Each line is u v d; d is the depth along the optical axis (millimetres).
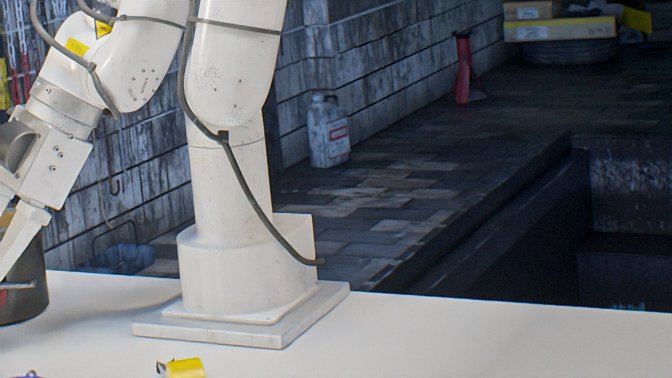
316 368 1242
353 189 5225
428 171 5392
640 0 9795
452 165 5452
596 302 5460
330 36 5842
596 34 7401
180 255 1388
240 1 1241
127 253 4550
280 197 5219
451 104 6767
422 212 4785
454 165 5449
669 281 5298
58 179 1353
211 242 1368
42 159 1335
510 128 6047
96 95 1325
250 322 1338
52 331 1425
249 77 1253
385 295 1429
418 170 5427
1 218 1537
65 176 1358
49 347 1376
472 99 6782
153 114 4820
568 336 1257
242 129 1358
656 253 5333
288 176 5539
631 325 1268
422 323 1332
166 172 4882
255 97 1263
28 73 4137
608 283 5424
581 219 5560
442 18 7035
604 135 5709
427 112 6623
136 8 1297
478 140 5868
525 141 5752
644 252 5362
